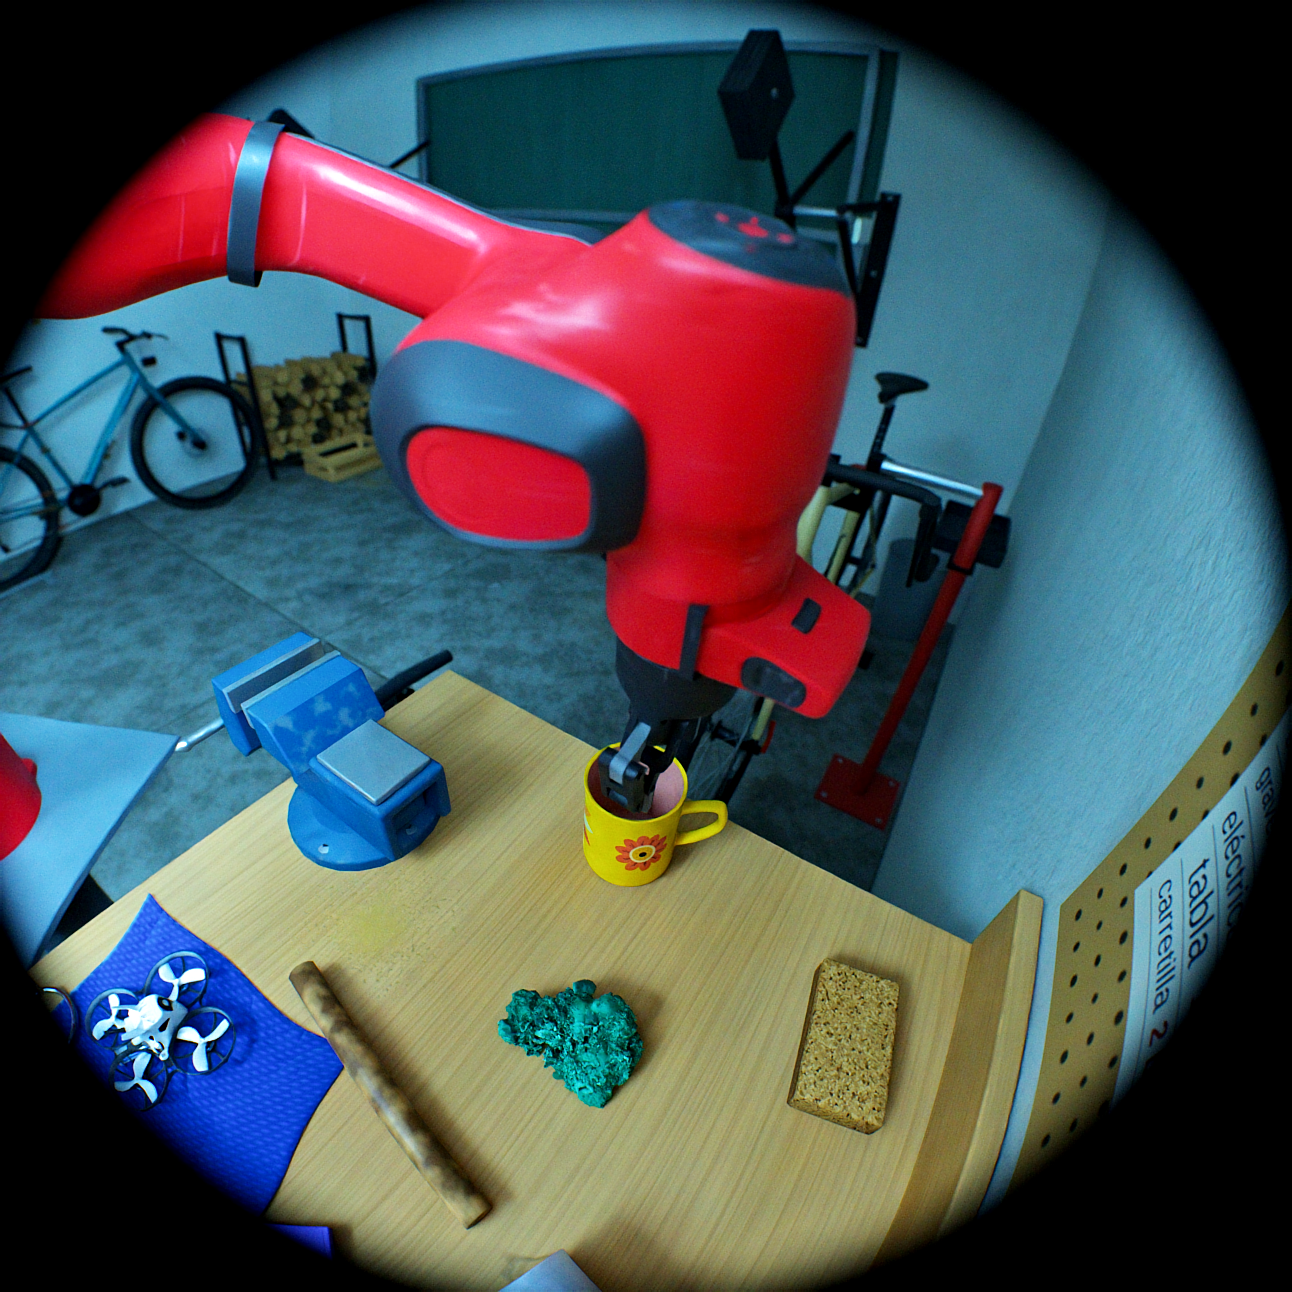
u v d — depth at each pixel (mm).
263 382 3173
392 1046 397
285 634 2236
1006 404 2085
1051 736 600
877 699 2148
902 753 1930
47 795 571
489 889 507
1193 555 397
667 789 530
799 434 191
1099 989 265
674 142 2234
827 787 1783
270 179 226
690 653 263
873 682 2228
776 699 269
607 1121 370
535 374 187
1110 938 280
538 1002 415
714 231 162
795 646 259
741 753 1251
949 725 1448
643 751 375
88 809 566
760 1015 434
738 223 178
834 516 2683
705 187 2274
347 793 477
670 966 463
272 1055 380
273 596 2442
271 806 557
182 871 489
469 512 220
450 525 227
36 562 2420
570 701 2035
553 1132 362
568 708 2006
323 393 3516
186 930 445
